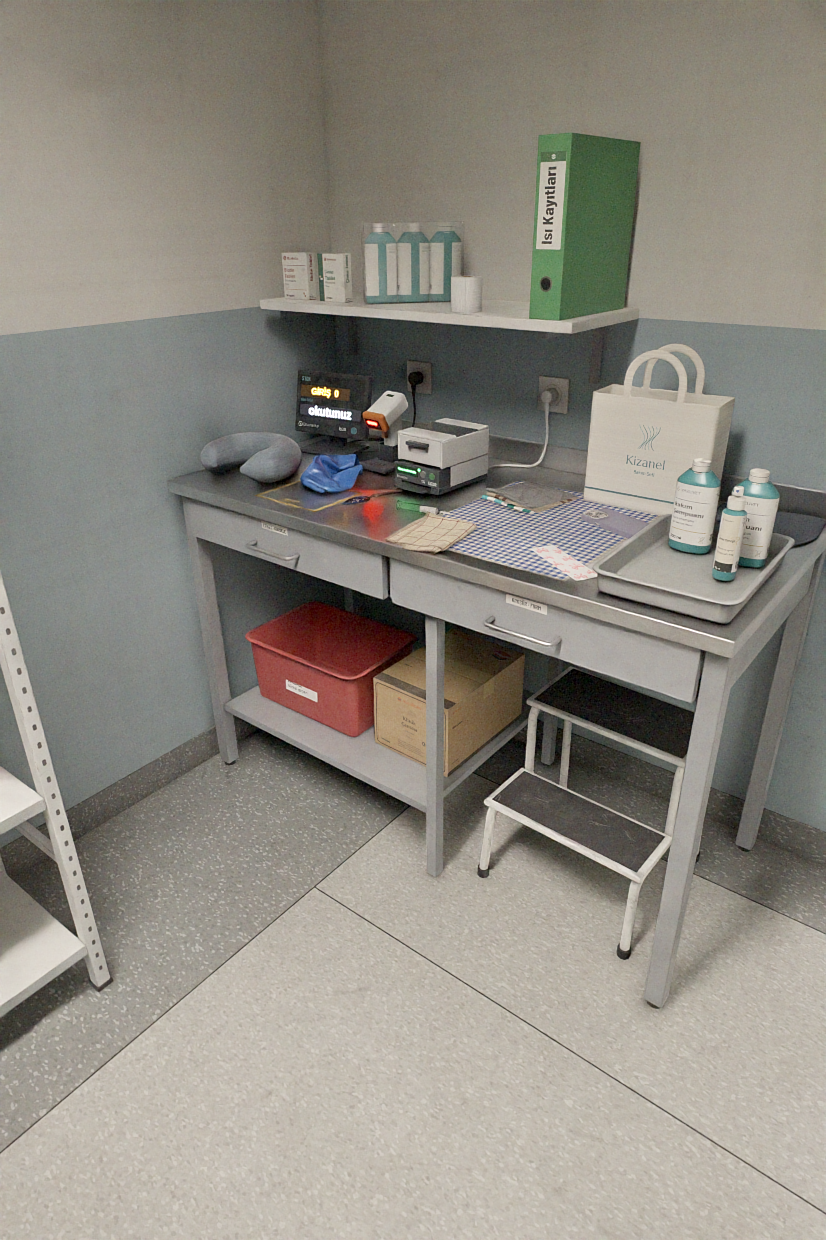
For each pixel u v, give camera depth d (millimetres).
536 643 1400
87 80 1599
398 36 1879
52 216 1618
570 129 1715
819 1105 1447
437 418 2214
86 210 1668
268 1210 1302
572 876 1955
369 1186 1333
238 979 1699
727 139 1542
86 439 1807
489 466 2016
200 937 1800
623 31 1584
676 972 1704
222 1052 1550
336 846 2057
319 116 2073
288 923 1833
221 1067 1523
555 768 2339
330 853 2034
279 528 1781
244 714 2216
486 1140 1398
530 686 2362
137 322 1827
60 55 1548
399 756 2035
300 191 2091
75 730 1997
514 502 1746
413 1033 1583
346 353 2333
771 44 1445
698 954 1745
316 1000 1652
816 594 1751
